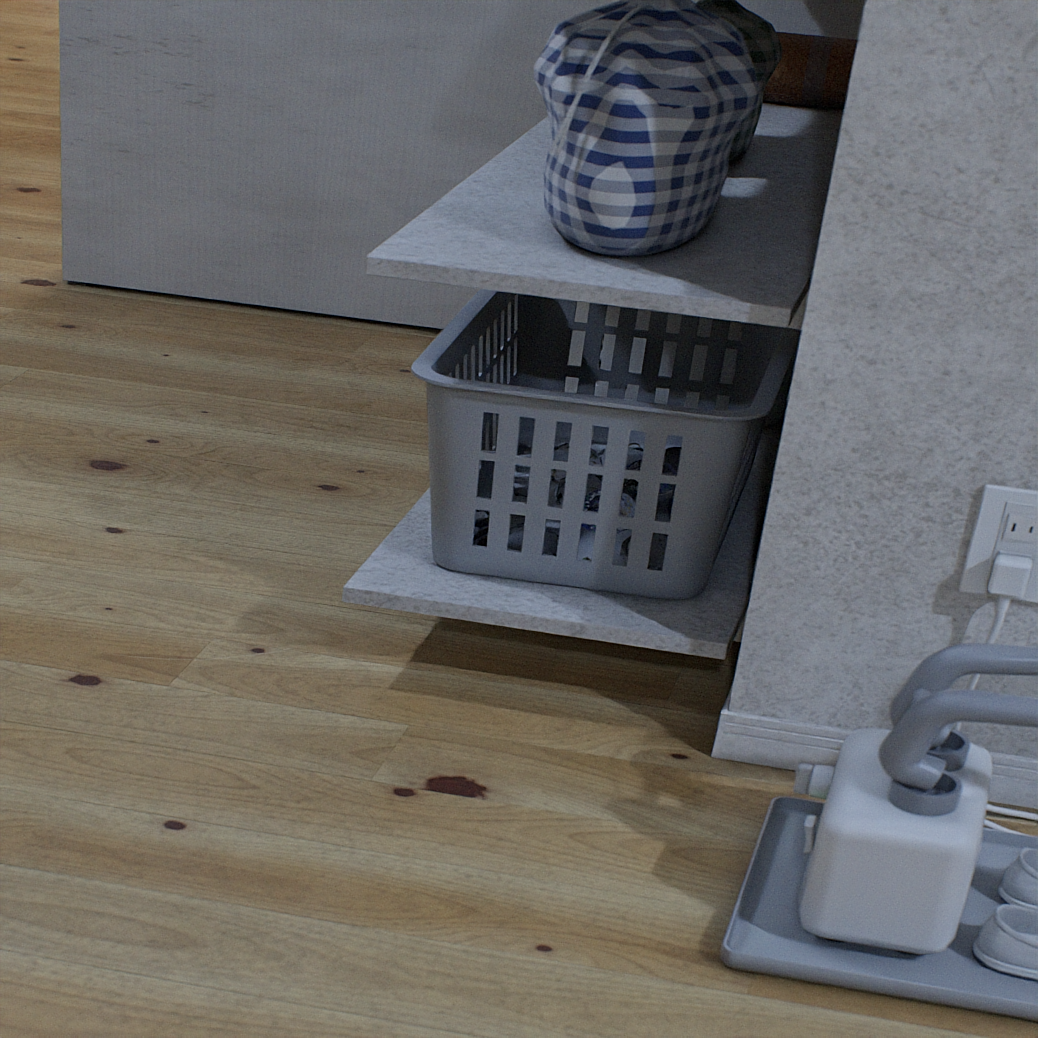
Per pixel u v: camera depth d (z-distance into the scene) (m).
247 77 2.812
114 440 2.511
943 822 1.583
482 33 2.714
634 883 1.722
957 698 1.541
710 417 1.829
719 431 1.850
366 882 1.697
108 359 2.763
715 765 1.905
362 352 2.854
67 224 2.981
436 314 2.932
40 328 2.856
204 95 2.838
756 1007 1.581
